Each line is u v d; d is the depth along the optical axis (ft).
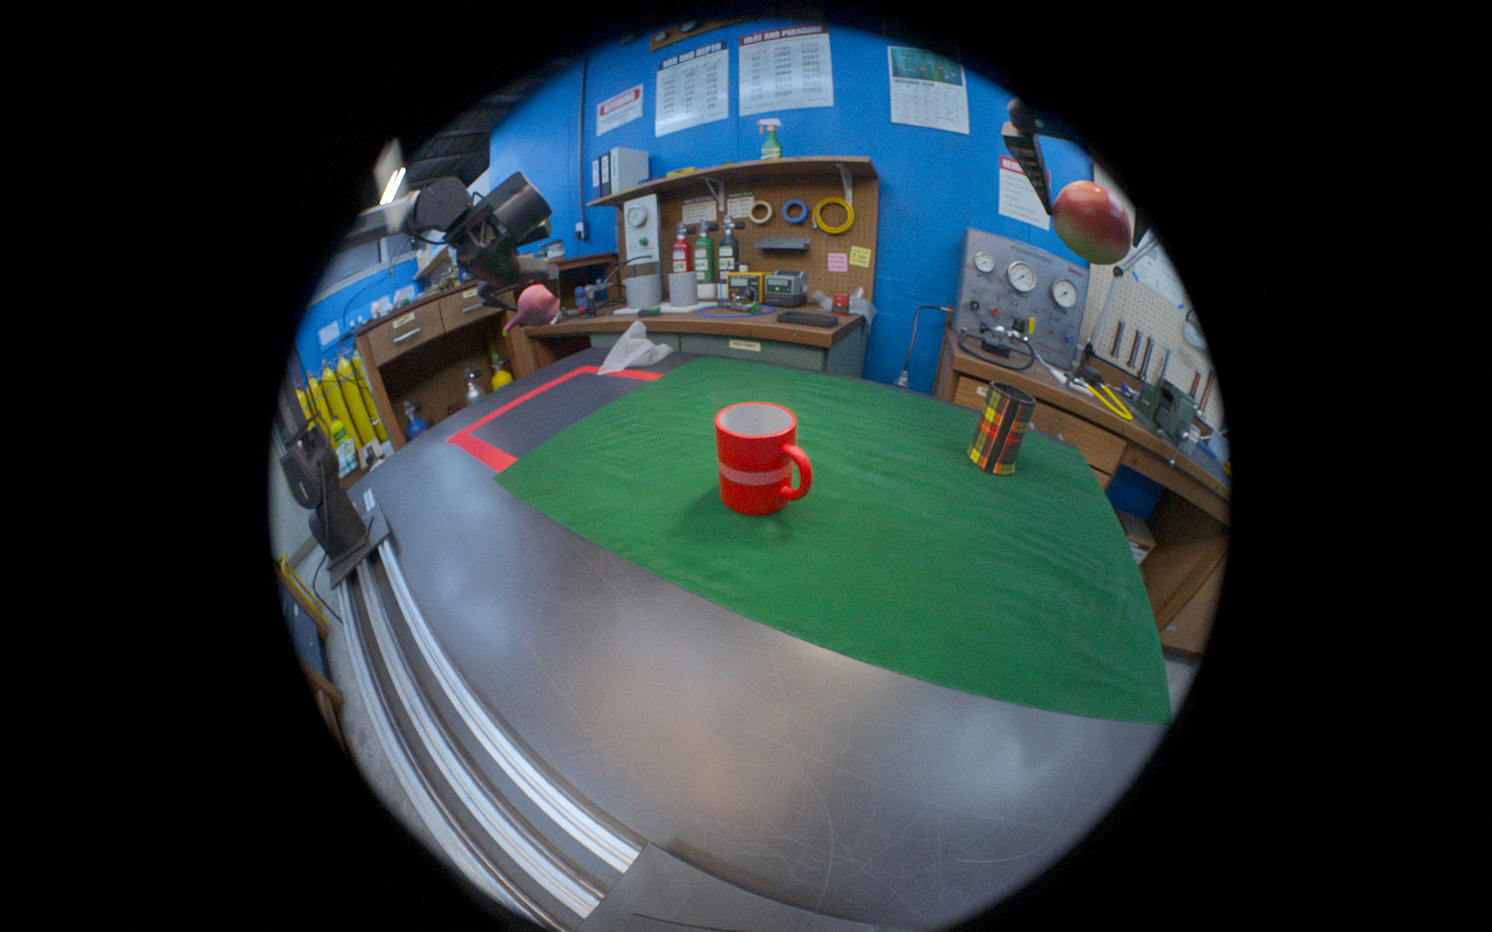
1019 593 0.879
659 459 1.495
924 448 1.581
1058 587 0.868
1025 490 1.311
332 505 0.714
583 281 5.637
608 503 1.258
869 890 0.320
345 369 5.799
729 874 0.376
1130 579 0.817
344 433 5.943
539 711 0.631
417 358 3.420
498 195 0.641
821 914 0.257
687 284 3.406
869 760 0.570
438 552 1.012
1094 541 1.018
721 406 1.928
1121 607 0.735
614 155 3.213
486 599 0.876
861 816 0.467
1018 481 1.368
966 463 1.483
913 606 0.889
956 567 0.990
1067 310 2.318
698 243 3.846
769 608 0.908
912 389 4.441
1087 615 0.754
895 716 0.647
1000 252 2.406
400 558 0.959
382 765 1.447
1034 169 0.353
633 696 0.699
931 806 0.455
